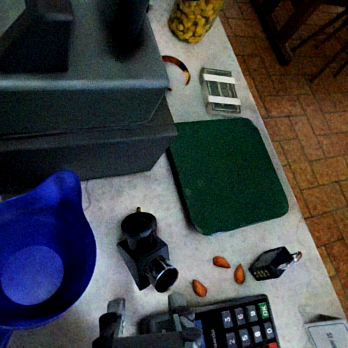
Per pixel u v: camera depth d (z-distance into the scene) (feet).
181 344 0.468
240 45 6.847
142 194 1.384
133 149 1.139
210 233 1.366
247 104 1.841
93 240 0.851
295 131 6.446
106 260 1.225
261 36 7.245
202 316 1.170
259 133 1.705
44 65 0.743
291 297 1.460
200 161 1.540
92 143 1.005
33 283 1.099
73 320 1.110
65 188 0.887
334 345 1.338
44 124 0.912
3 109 0.796
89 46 0.854
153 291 1.245
